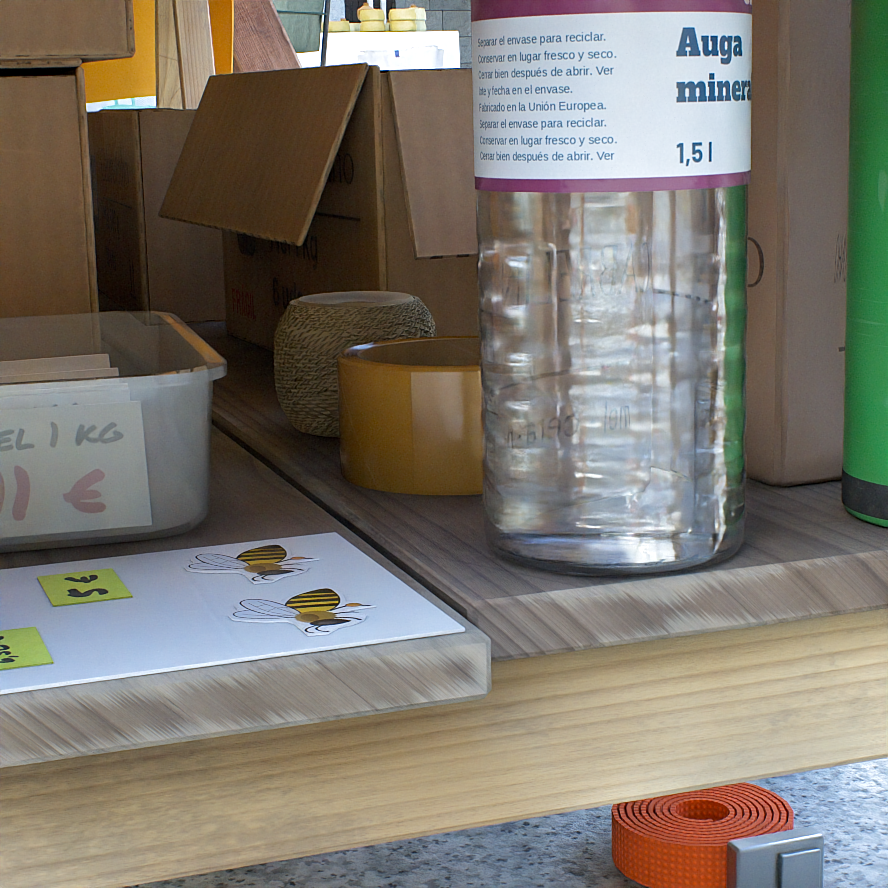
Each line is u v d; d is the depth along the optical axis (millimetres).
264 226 925
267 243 1058
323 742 536
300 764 533
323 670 483
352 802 537
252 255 1088
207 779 524
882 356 592
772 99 640
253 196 959
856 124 594
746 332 563
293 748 533
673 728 573
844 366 680
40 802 508
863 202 593
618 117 520
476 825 551
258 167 968
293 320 783
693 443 546
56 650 488
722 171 536
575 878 829
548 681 560
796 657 589
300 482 711
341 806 536
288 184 912
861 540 590
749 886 790
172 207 1100
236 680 475
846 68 651
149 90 2653
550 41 521
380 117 874
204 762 524
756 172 653
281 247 1032
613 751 566
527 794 555
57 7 829
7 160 833
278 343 791
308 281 993
